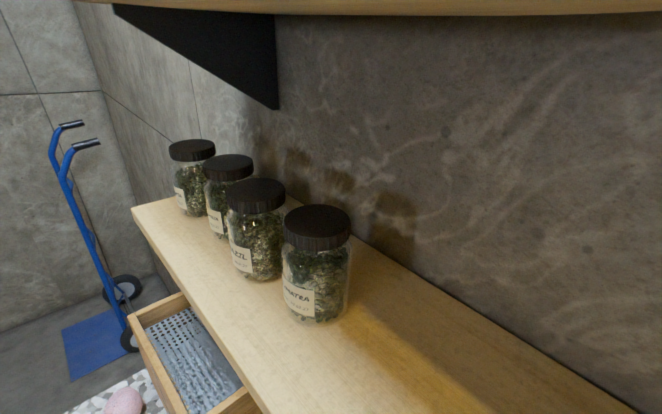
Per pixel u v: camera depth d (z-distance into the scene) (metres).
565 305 0.300
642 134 0.229
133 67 1.165
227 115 0.711
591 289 0.281
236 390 0.541
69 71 1.672
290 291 0.328
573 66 0.245
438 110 0.336
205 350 0.604
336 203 0.513
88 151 1.839
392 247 0.448
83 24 1.577
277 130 0.578
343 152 0.465
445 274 0.393
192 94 0.827
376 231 0.463
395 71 0.361
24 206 1.753
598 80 0.237
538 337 0.329
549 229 0.291
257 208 0.351
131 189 2.053
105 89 1.695
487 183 0.321
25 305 1.924
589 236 0.270
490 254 0.341
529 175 0.290
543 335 0.325
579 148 0.257
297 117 0.522
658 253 0.242
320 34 0.429
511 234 0.318
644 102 0.224
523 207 0.302
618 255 0.260
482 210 0.333
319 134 0.493
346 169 0.471
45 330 1.912
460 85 0.312
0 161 1.635
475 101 0.306
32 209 1.778
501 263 0.335
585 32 0.235
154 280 2.291
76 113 1.747
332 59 0.427
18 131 1.635
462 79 0.309
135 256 2.223
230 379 0.557
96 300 2.115
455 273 0.382
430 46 0.322
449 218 0.365
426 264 0.411
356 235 0.499
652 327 0.259
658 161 0.228
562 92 0.255
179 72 0.848
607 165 0.248
